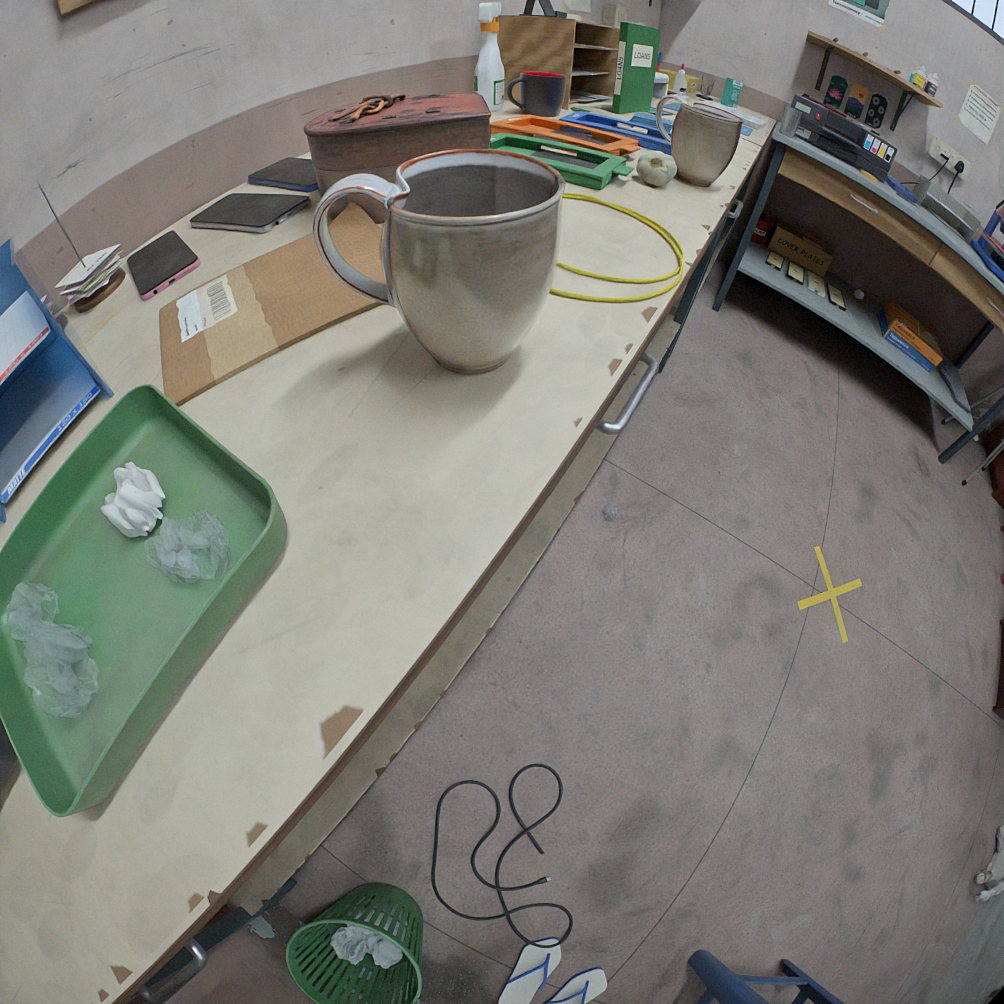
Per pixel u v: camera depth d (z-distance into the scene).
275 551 0.168
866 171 0.800
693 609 0.924
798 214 1.347
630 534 1.033
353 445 0.210
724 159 0.369
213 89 0.333
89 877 0.083
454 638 0.704
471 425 0.216
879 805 0.567
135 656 0.147
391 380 0.233
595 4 0.730
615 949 0.505
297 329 0.255
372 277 0.283
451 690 0.849
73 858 0.086
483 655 0.889
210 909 0.093
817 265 1.342
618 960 0.486
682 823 0.661
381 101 0.292
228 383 0.238
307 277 0.288
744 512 1.055
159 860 0.100
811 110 0.784
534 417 0.218
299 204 0.366
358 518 0.189
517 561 0.777
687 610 0.924
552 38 0.519
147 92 0.267
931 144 0.644
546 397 0.225
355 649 0.158
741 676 0.827
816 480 1.103
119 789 0.115
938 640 0.776
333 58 0.428
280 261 0.306
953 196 0.718
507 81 0.643
